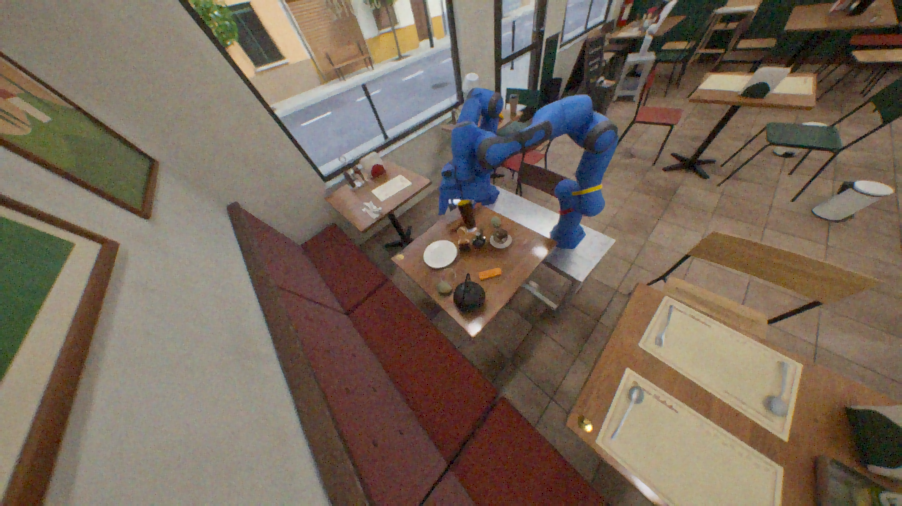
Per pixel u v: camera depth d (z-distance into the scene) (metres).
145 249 0.625
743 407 0.636
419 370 1.114
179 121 1.179
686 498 0.553
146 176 0.931
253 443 0.458
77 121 0.832
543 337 1.525
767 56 3.458
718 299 1.086
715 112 2.893
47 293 0.372
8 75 0.717
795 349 1.259
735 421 0.622
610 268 1.763
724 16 3.487
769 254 0.886
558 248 1.236
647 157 2.551
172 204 0.936
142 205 0.753
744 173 2.151
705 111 2.948
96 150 0.789
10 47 0.825
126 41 0.973
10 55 0.819
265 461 0.450
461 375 1.068
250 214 1.527
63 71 0.911
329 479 0.502
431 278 1.107
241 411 0.490
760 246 0.889
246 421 0.482
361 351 1.112
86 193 0.609
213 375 0.501
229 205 1.439
